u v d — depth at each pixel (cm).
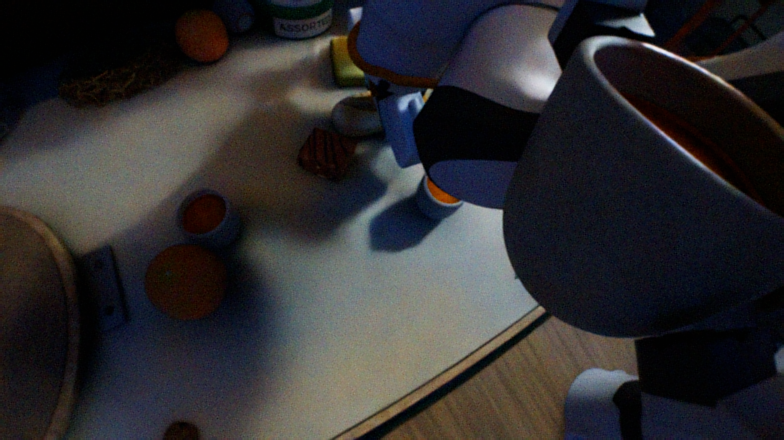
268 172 37.9
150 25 44.2
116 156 34.6
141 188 33.8
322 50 48.0
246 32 46.9
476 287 37.2
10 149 31.4
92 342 26.4
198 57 39.6
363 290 34.6
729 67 7.3
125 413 24.7
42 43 35.2
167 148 36.4
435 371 32.5
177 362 27.8
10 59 33.3
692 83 5.8
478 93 15.0
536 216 5.7
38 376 21.4
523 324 36.4
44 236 26.5
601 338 50.9
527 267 6.4
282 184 37.6
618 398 37.4
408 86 24.0
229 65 43.5
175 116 38.4
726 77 7.3
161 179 34.7
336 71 43.6
